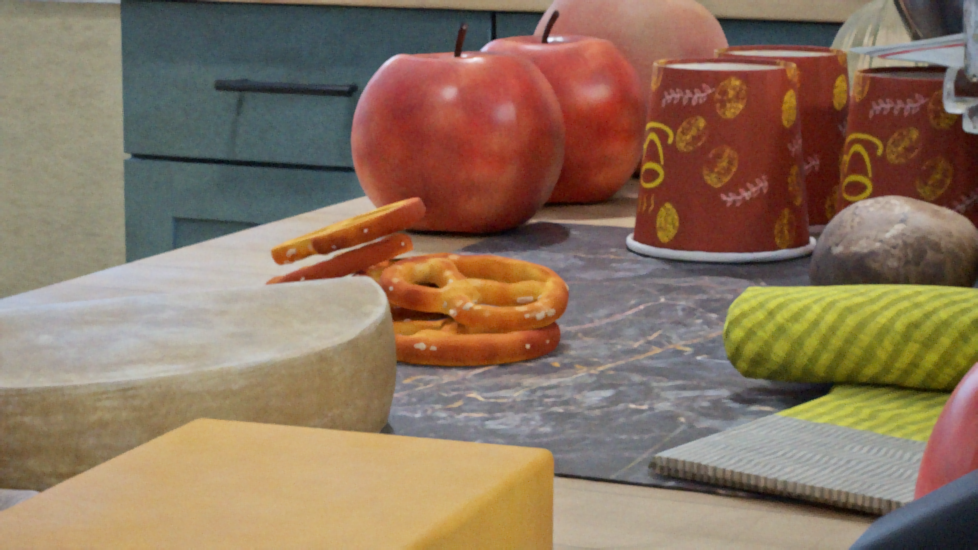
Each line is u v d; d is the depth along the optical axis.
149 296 0.568
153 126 2.710
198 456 0.385
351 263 0.695
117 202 3.280
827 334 0.593
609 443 0.559
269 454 0.386
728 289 0.749
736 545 0.482
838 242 0.677
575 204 0.927
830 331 0.592
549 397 0.605
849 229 0.678
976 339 0.574
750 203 0.794
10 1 3.299
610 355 0.654
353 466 0.379
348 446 0.391
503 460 0.383
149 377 0.502
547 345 0.653
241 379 0.511
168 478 0.371
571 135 0.904
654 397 0.605
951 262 0.663
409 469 0.377
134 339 0.528
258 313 0.552
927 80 0.767
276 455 0.386
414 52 2.571
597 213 0.905
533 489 0.382
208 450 0.389
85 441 0.499
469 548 0.357
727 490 0.519
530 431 0.570
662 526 0.495
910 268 0.662
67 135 3.295
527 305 0.656
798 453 0.531
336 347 0.530
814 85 0.855
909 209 0.675
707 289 0.749
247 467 0.378
